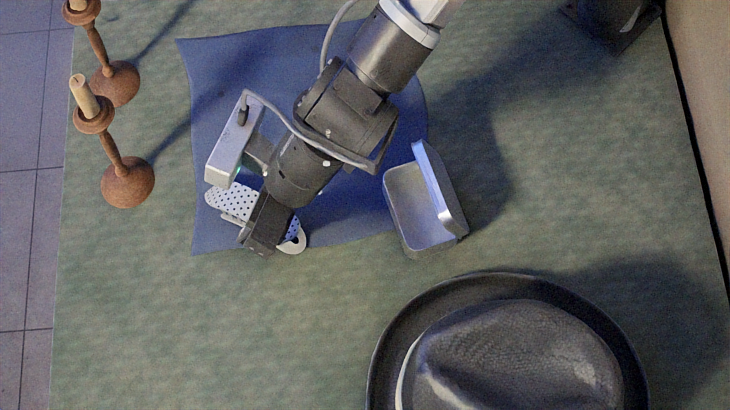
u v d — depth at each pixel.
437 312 0.945
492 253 0.972
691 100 1.041
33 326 1.788
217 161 0.848
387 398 0.911
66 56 2.039
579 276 0.960
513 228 0.983
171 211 0.996
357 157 0.779
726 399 0.906
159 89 1.058
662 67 1.062
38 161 1.934
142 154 1.025
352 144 0.776
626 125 1.031
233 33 1.087
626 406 0.903
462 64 1.066
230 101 1.050
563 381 0.814
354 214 0.991
